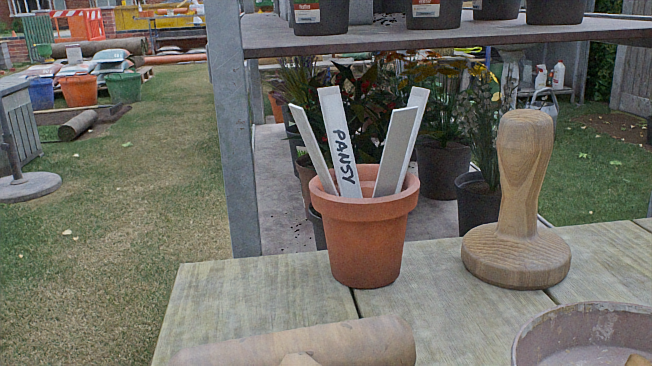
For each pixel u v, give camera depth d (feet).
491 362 0.850
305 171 3.236
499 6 2.604
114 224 8.375
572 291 1.037
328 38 1.959
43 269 7.049
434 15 2.125
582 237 1.256
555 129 11.546
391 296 1.050
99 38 30.146
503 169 1.057
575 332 0.851
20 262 7.245
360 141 2.466
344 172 1.134
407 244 1.263
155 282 6.608
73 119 14.197
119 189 9.964
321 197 1.006
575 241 1.238
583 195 8.696
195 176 10.544
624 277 1.076
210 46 1.630
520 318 0.960
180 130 14.264
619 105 14.538
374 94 4.451
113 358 5.158
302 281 1.120
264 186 4.092
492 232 1.132
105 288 6.507
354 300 1.089
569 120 13.589
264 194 3.926
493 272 1.057
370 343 0.768
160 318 5.808
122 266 7.036
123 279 6.662
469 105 2.657
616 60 14.362
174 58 29.276
